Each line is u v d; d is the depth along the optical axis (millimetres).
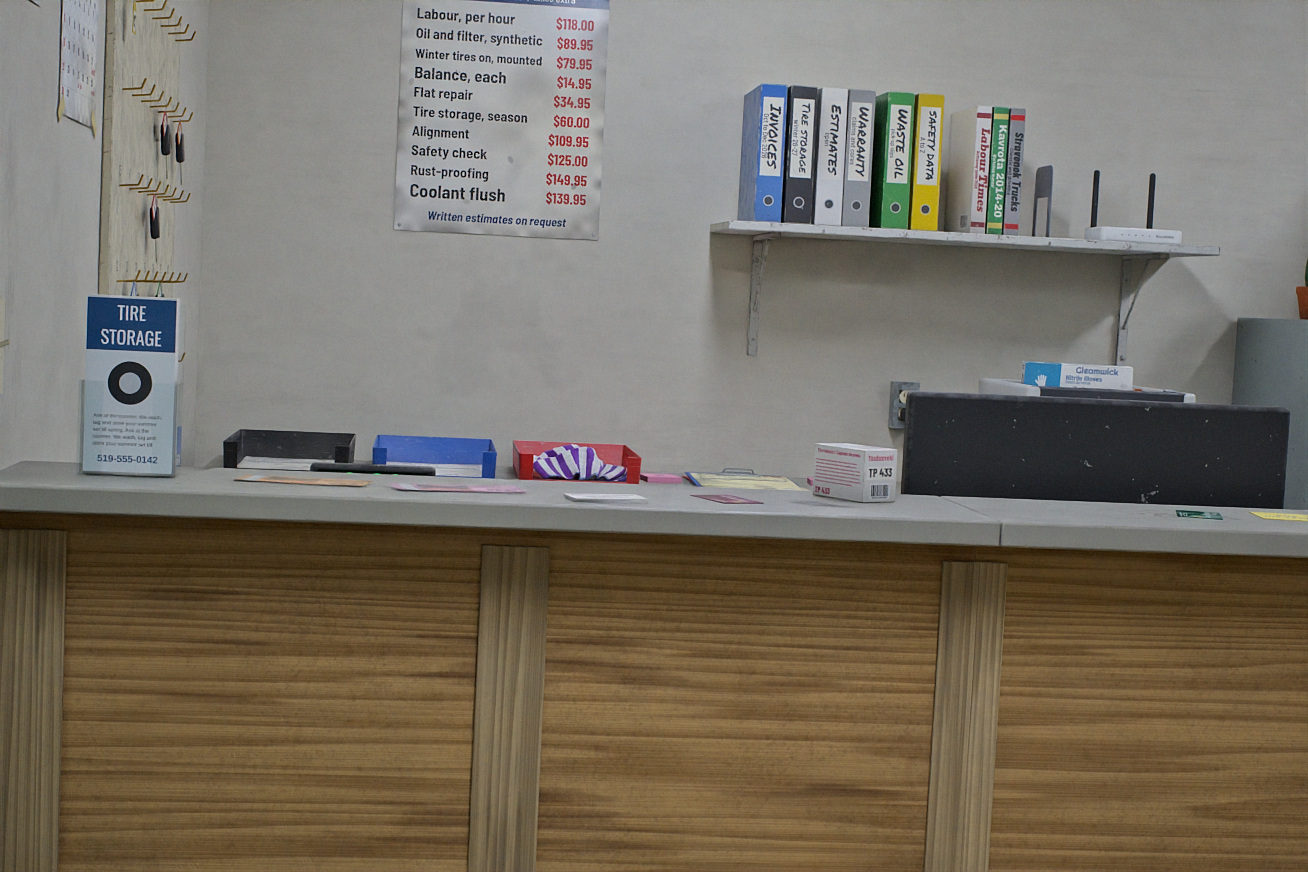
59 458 2736
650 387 4441
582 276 4404
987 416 2590
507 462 4418
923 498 2461
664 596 2297
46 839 2233
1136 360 4563
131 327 2231
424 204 4351
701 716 2313
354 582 2255
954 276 4499
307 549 2246
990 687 2343
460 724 2282
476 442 4334
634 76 4382
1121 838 2383
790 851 2338
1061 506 2445
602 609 2290
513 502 2176
